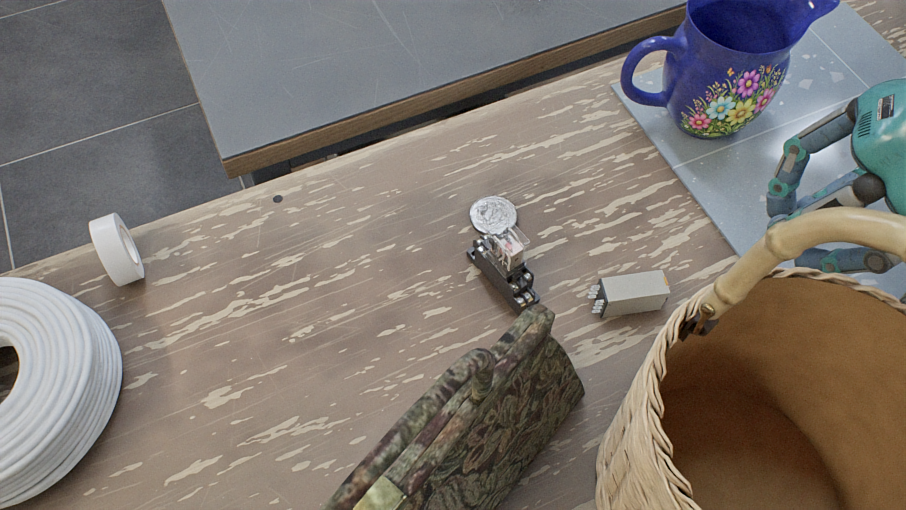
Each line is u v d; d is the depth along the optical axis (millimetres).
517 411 449
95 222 577
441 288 606
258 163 686
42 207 1614
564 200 649
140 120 1740
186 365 573
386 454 303
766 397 539
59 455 504
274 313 595
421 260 619
